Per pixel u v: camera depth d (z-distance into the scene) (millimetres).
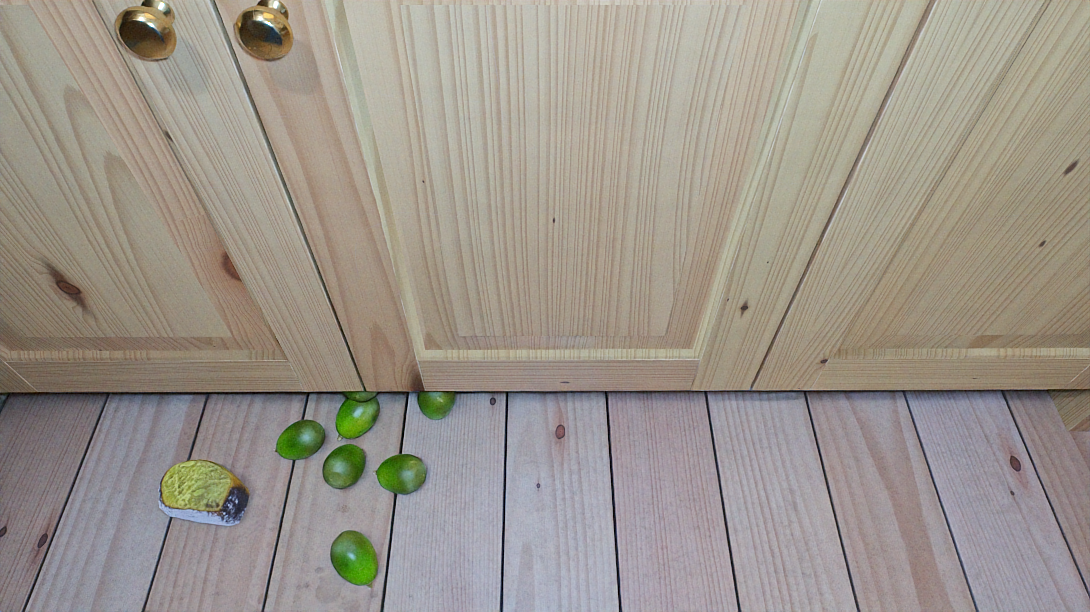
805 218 625
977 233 644
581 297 717
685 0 464
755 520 888
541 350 806
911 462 933
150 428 958
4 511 892
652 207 615
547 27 478
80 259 666
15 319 742
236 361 808
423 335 782
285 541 871
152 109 531
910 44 495
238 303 730
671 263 675
